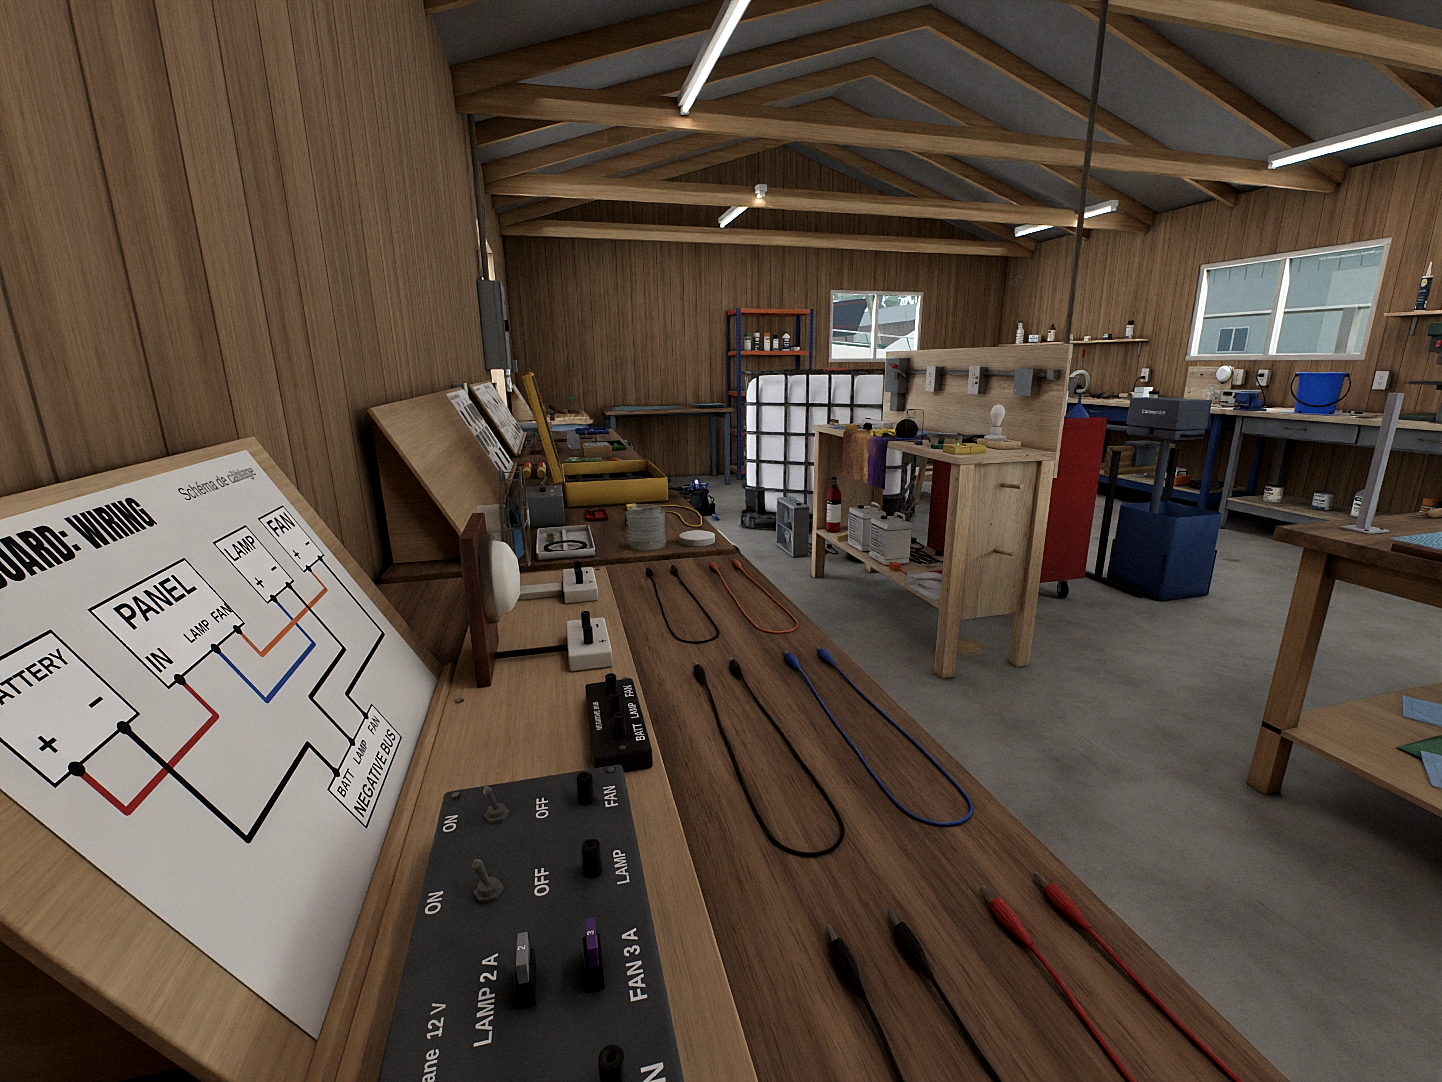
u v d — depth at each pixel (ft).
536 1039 0.961
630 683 2.228
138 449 1.700
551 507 4.802
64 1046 1.027
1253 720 7.504
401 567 3.891
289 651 1.649
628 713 2.035
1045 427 8.302
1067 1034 1.145
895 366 11.130
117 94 1.706
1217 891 5.071
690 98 10.156
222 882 1.101
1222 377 17.186
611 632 2.820
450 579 3.664
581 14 9.456
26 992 0.989
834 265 23.877
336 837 1.423
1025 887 1.475
